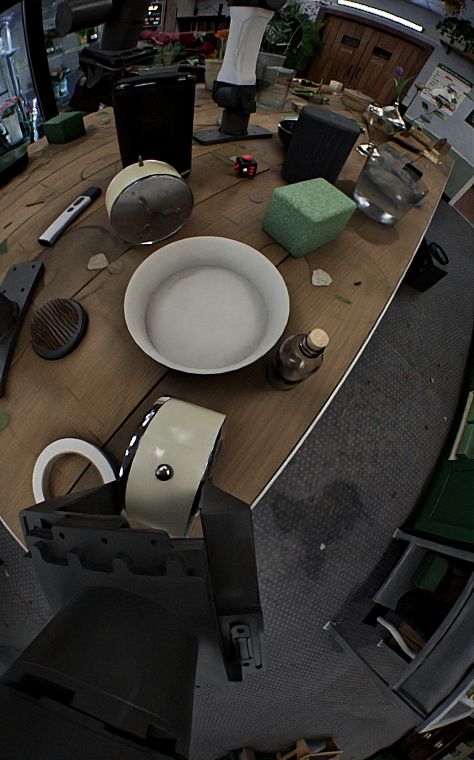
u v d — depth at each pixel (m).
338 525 1.131
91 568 0.069
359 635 0.984
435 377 1.442
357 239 0.364
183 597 0.070
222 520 0.097
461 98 0.835
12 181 0.295
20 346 0.238
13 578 0.756
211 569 0.093
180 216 0.274
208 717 0.690
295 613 0.988
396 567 0.969
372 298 0.335
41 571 0.064
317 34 0.913
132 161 0.260
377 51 1.670
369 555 1.116
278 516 1.100
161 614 0.064
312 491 1.151
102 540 0.075
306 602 1.011
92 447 0.222
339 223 0.299
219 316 0.283
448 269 1.803
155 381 0.260
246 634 0.084
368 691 0.847
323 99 0.599
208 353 0.271
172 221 0.276
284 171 0.357
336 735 0.662
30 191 0.293
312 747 0.598
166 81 0.144
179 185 0.226
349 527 1.137
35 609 0.735
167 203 0.244
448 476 1.107
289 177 0.360
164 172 0.206
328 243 0.347
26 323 0.246
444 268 1.330
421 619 0.696
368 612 1.030
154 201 0.232
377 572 1.098
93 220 0.294
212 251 0.278
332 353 0.301
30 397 0.230
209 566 0.094
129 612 0.057
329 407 1.259
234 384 0.273
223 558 0.094
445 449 1.338
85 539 0.074
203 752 0.515
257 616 0.086
